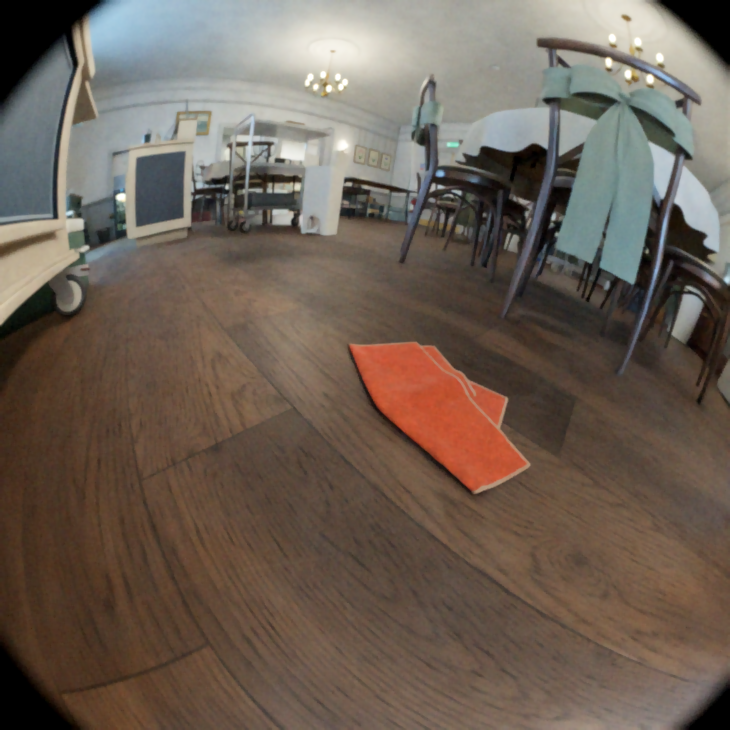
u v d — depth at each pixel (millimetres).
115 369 289
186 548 145
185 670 67
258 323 461
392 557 176
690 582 98
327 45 1830
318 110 4202
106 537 118
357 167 5963
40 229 152
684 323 1749
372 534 191
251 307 519
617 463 275
